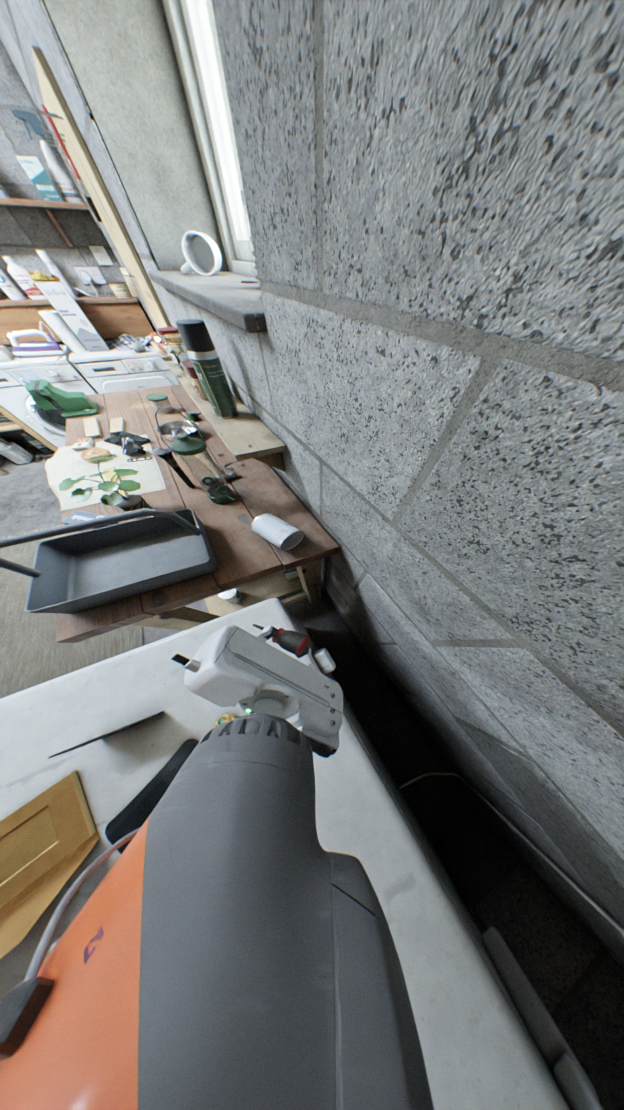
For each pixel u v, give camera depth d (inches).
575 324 4.09
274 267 10.11
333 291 8.08
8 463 83.26
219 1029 2.83
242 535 23.66
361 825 12.63
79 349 63.72
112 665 17.14
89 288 64.31
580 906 18.49
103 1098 2.48
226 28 6.59
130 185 24.22
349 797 13.27
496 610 9.41
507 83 3.47
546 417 5.07
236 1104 2.52
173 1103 2.47
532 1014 11.37
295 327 11.05
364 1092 2.73
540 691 9.69
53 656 44.88
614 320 3.74
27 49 27.24
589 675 7.40
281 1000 3.10
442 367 6.37
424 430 7.91
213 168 24.34
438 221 4.89
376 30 4.27
